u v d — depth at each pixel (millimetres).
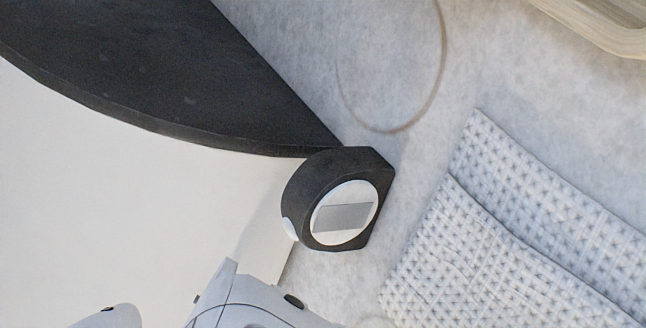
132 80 360
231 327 131
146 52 393
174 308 407
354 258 375
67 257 390
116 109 337
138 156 353
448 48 317
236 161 360
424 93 330
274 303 152
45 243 391
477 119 299
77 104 346
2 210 397
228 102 375
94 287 397
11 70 358
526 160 279
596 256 254
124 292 397
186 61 401
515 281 281
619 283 247
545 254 274
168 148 350
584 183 262
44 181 373
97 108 338
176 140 348
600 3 241
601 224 252
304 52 409
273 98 397
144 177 358
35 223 387
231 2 479
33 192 379
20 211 389
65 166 364
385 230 354
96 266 390
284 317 146
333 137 381
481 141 298
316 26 399
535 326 274
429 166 328
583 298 255
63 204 375
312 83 403
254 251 400
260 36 449
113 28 406
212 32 450
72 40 376
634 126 245
